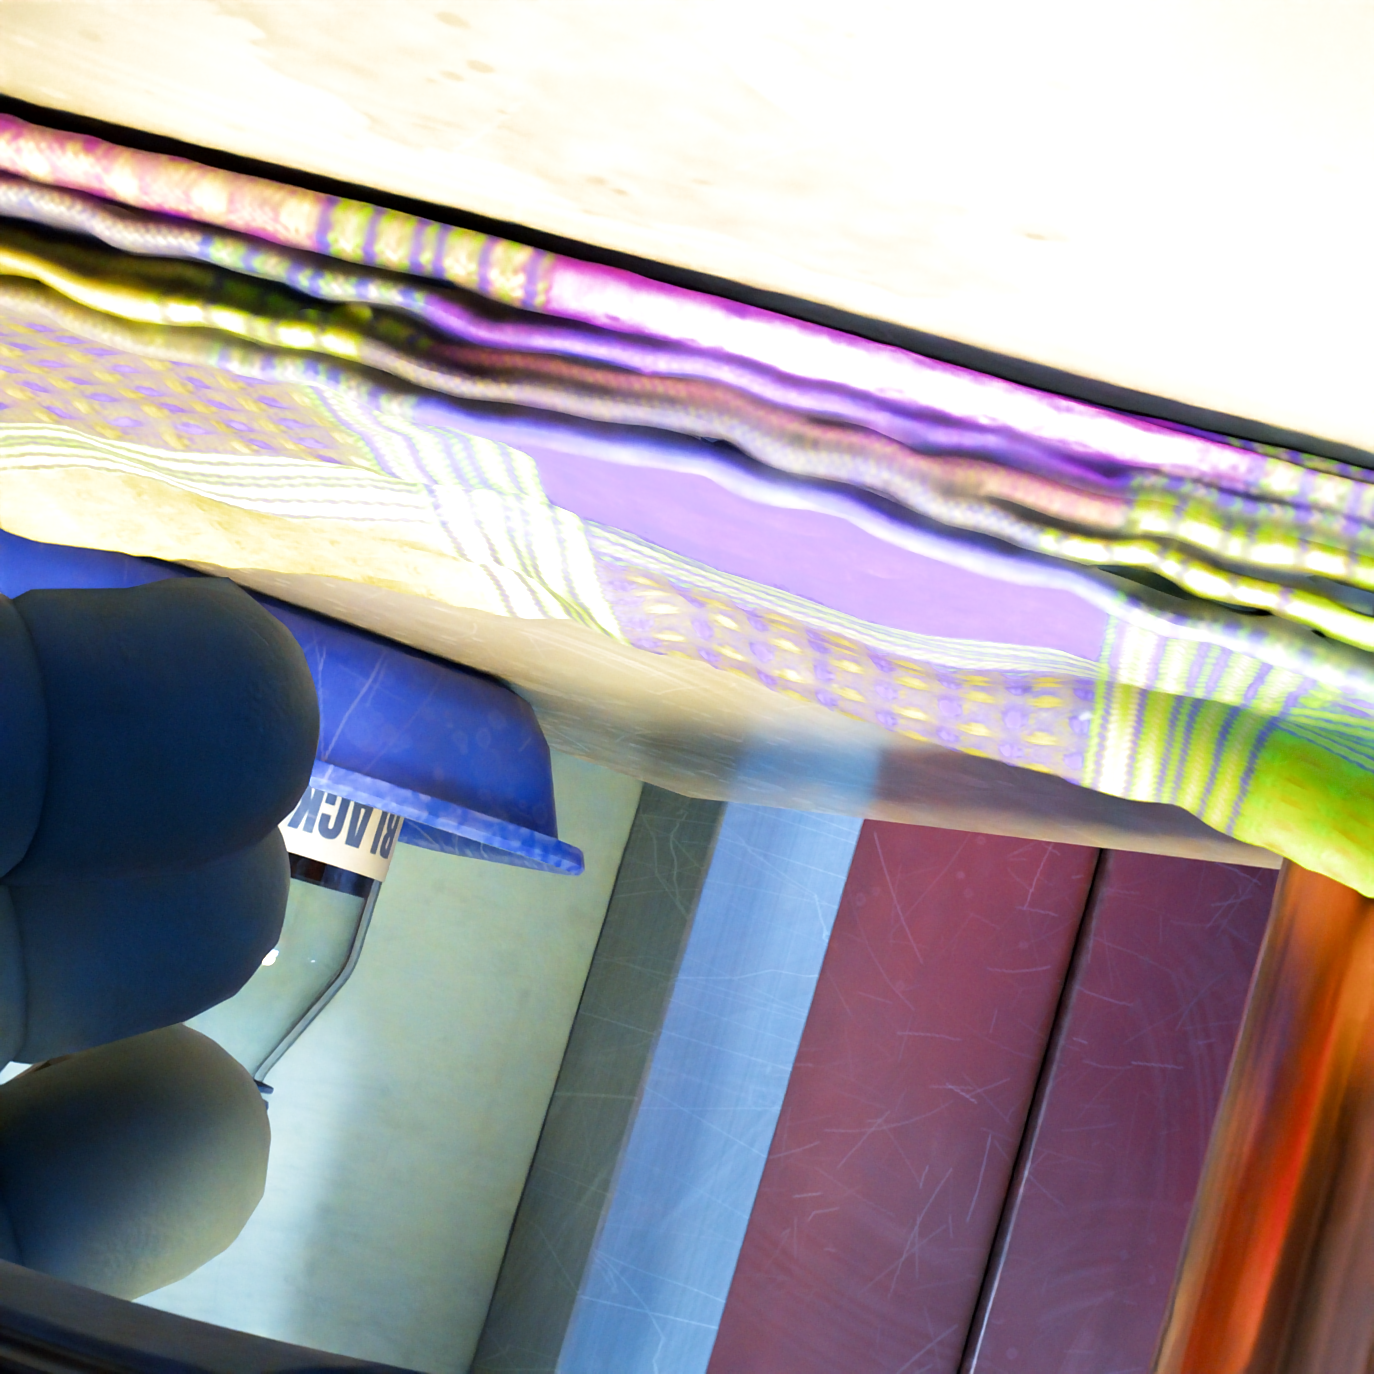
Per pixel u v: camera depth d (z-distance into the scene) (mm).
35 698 122
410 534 393
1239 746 381
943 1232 875
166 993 151
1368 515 265
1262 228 217
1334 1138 421
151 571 610
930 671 381
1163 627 266
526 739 646
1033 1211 884
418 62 236
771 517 314
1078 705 397
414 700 632
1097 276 240
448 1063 830
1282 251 220
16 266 287
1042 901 890
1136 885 901
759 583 357
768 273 267
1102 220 225
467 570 415
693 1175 813
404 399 281
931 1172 872
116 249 288
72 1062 165
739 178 242
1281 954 443
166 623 127
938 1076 872
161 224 282
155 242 283
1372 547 263
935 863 870
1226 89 192
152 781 125
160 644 126
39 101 282
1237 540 264
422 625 602
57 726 122
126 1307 56
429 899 825
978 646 355
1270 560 264
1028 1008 889
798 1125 848
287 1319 807
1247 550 264
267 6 233
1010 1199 883
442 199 275
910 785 630
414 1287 826
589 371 277
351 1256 816
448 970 829
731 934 817
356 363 282
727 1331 837
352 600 595
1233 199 212
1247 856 582
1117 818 583
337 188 282
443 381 279
